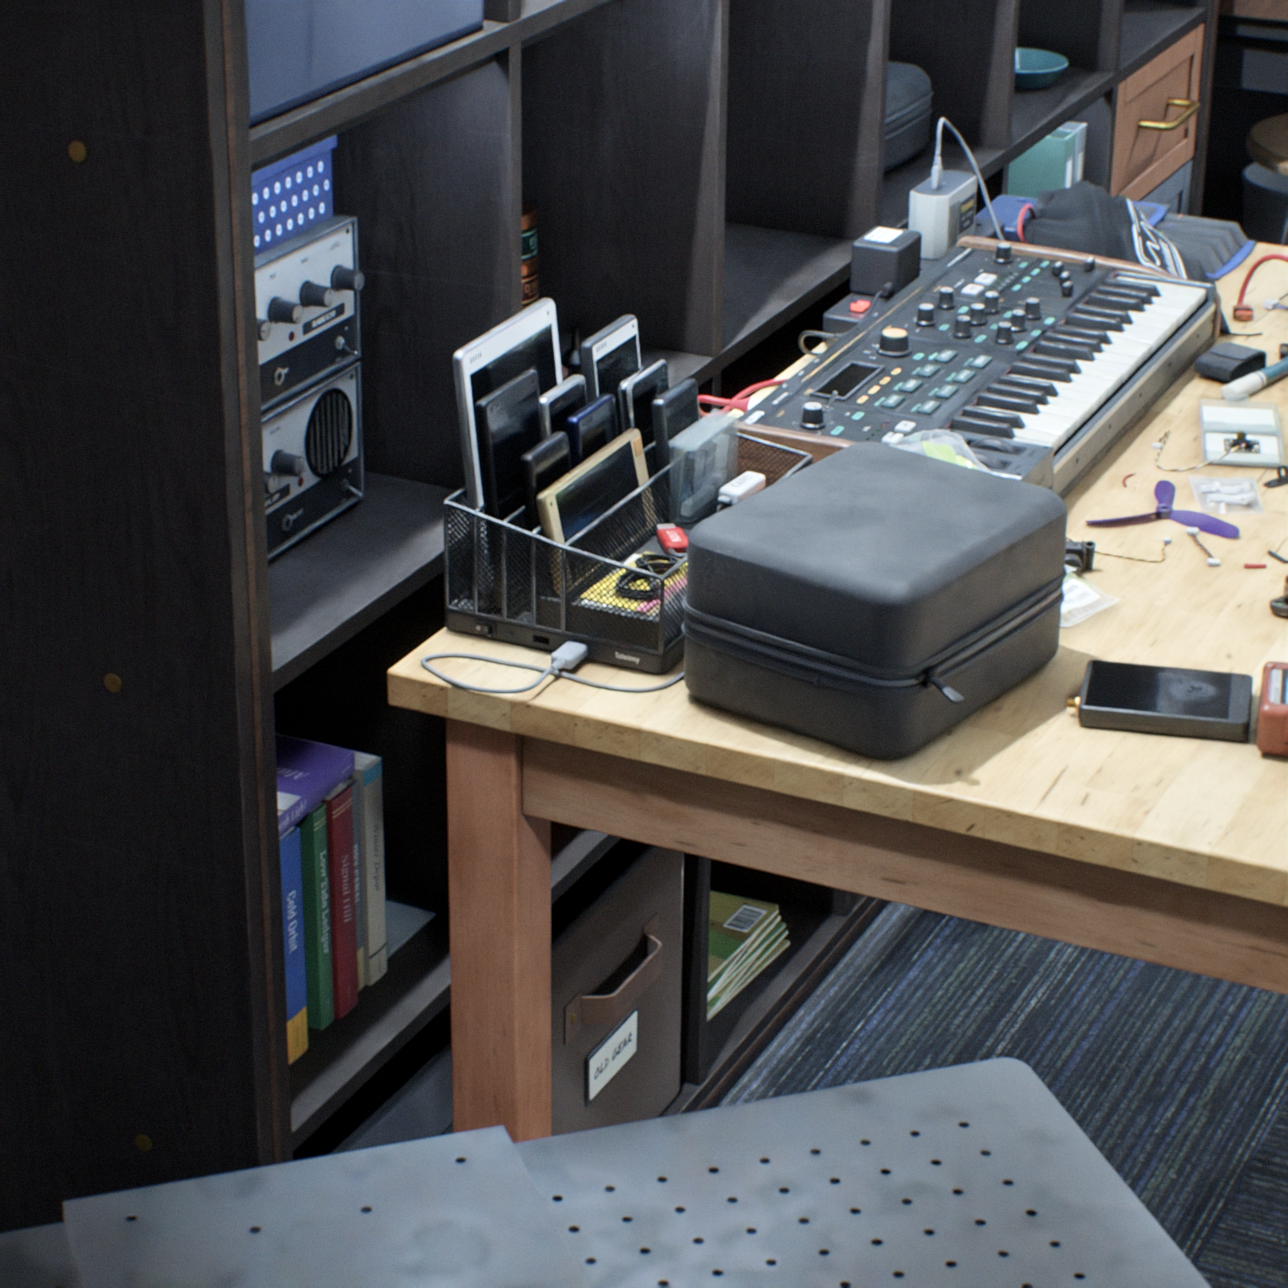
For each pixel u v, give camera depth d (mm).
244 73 1872
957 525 2000
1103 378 2468
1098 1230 1414
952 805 1932
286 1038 2149
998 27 3137
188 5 1825
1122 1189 1443
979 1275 1382
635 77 2540
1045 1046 3046
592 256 2619
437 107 2219
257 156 1908
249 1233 1384
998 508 2027
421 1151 1443
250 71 1904
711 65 2506
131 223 1901
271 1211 1399
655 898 2736
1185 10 3742
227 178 1877
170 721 2036
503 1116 2224
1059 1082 2987
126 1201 1405
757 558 1967
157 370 1934
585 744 2037
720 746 1991
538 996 2211
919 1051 3035
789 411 2376
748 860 2059
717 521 2004
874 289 2705
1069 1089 2977
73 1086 2201
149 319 1922
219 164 1866
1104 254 2750
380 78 2031
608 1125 2736
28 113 1904
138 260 1909
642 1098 2798
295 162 2150
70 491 2001
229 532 1957
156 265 1905
